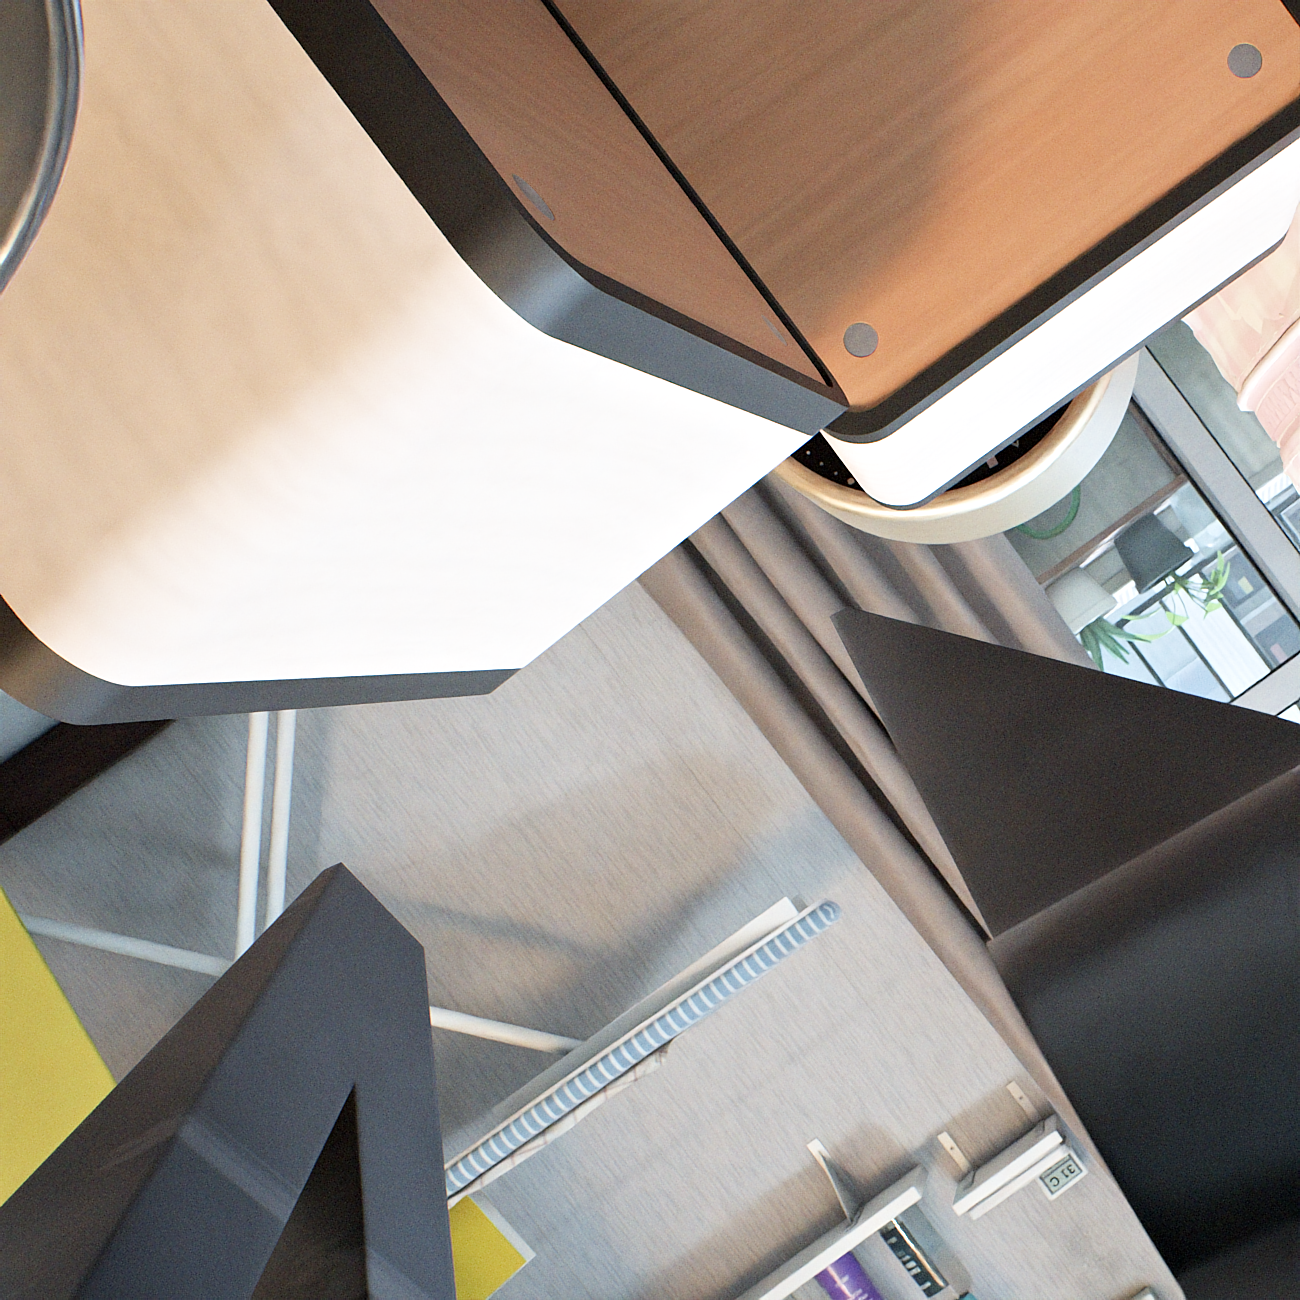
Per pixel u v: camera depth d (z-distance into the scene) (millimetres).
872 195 237
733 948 1987
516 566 190
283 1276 112
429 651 196
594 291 142
